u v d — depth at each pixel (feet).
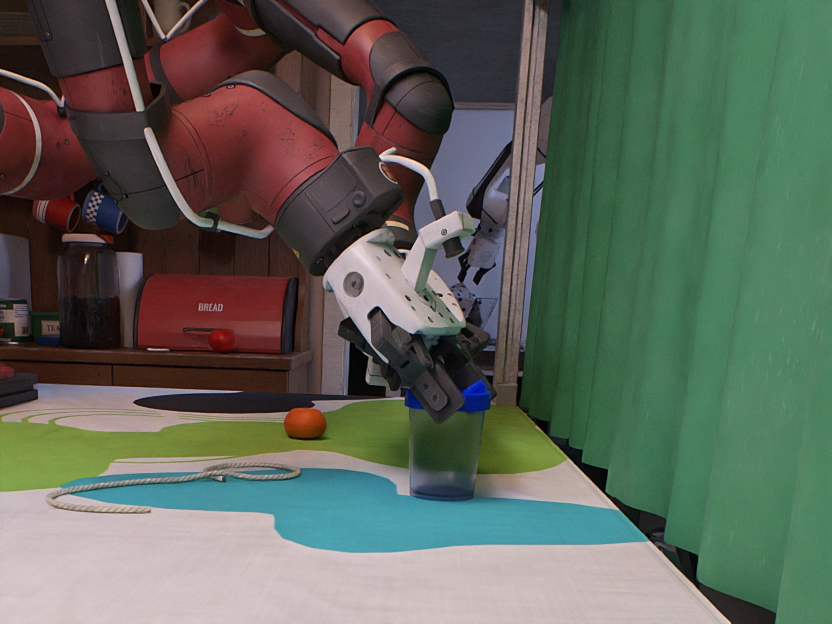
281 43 4.388
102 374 8.003
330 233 2.811
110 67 2.501
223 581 2.012
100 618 1.758
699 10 2.538
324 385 9.267
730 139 2.206
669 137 2.741
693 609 1.920
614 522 2.689
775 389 1.870
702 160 2.502
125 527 2.457
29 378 5.227
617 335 3.492
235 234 8.941
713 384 2.287
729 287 2.225
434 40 14.703
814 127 1.740
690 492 2.376
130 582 1.985
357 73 3.475
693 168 2.568
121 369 7.976
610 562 2.260
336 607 1.863
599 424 3.614
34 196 4.834
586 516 2.757
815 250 1.755
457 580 2.072
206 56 4.509
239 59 4.475
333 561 2.194
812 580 1.591
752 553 1.961
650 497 2.830
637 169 3.337
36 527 2.428
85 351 7.935
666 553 5.050
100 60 2.480
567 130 4.731
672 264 2.675
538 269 5.523
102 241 7.875
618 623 1.819
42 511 2.609
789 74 1.788
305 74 7.846
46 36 2.492
